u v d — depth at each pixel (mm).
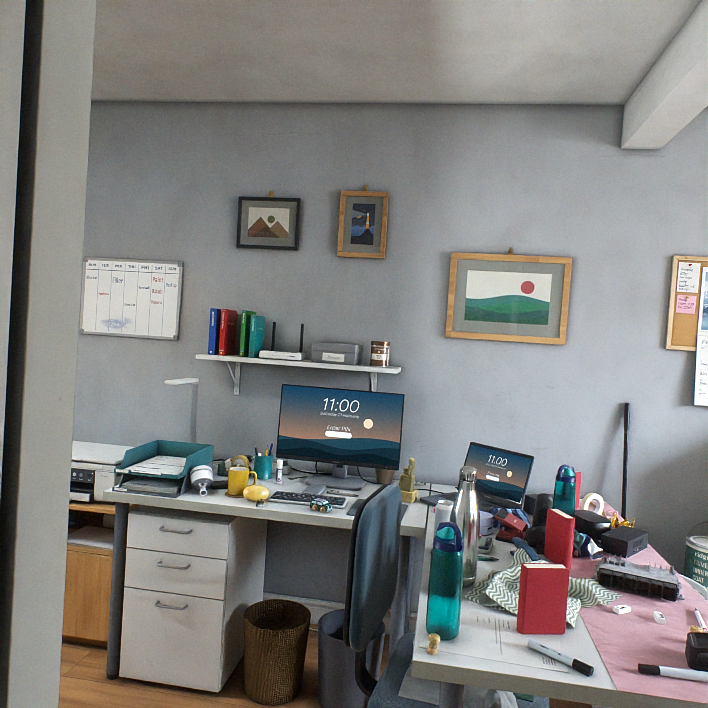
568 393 2581
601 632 1338
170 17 2060
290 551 2784
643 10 1830
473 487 1548
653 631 1360
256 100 2750
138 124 2864
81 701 2106
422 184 2662
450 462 2663
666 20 1876
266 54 2287
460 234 2640
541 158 2582
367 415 2485
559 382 2586
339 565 2749
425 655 1192
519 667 1171
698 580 2269
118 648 2248
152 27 2137
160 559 2196
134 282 2871
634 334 2536
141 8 2013
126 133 2874
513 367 2615
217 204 2810
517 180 2599
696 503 2509
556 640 1289
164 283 2847
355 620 1487
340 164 2717
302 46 2204
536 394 2602
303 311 2755
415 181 2666
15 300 384
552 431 2594
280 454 2545
